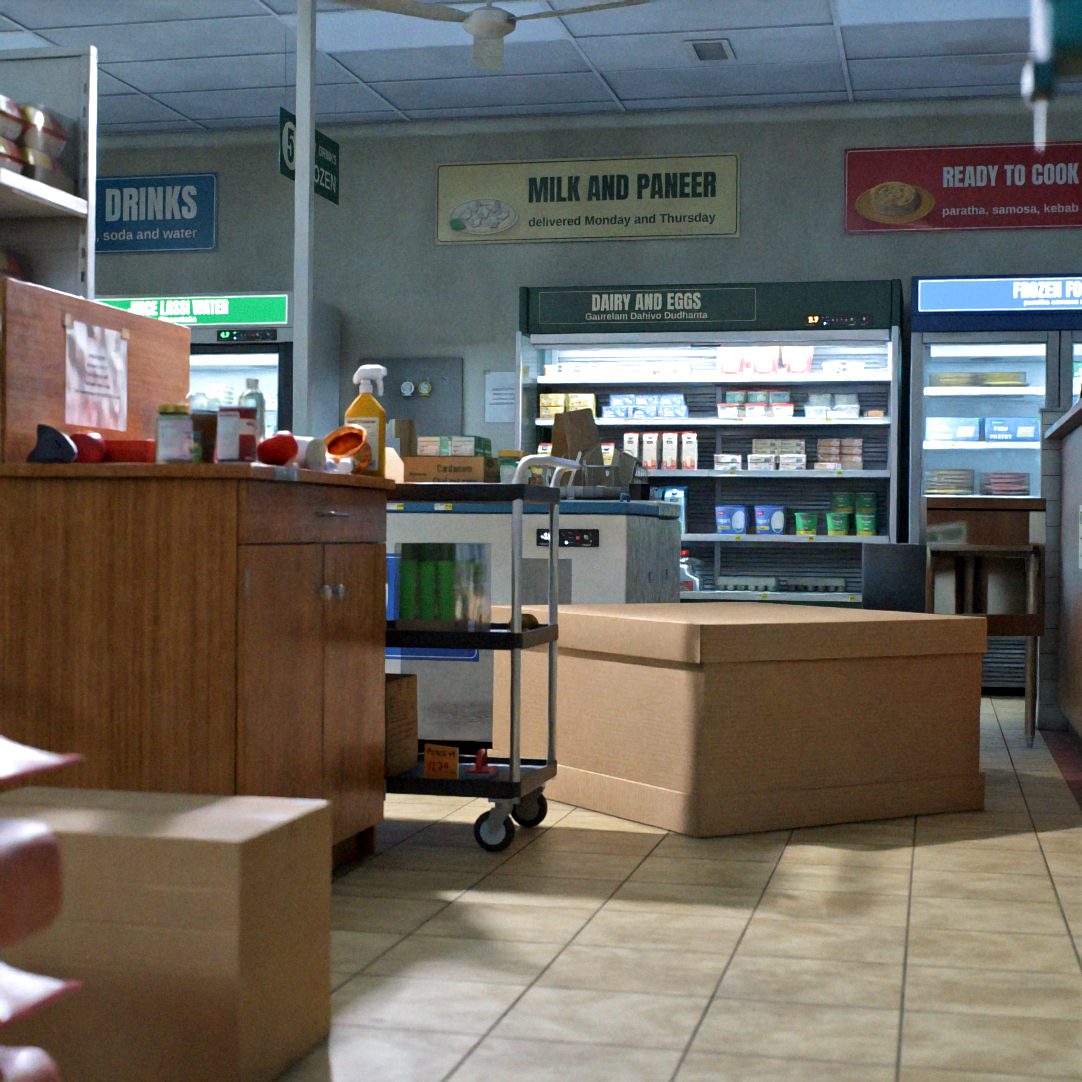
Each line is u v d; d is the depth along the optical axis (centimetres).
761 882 382.9
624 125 957.5
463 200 976.7
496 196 972.5
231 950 229.0
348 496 383.8
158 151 1017.5
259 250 1004.0
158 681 331.1
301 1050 251.5
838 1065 250.9
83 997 233.8
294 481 346.8
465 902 359.4
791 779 453.3
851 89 902.3
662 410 897.6
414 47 832.7
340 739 380.4
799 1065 250.8
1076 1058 254.9
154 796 265.7
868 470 869.4
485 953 316.0
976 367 905.5
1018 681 836.0
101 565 333.6
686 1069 248.6
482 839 416.1
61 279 379.7
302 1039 251.8
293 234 999.5
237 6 771.8
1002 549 632.5
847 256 931.6
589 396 905.7
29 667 336.9
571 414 705.2
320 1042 259.8
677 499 888.1
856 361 913.5
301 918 251.0
